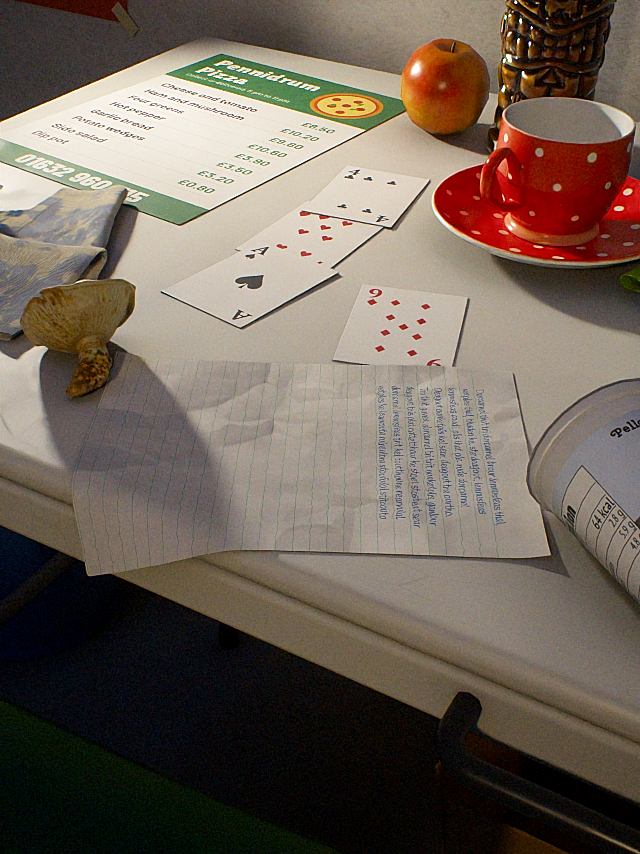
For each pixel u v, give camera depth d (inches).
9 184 30.16
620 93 37.13
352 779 49.64
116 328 22.69
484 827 35.83
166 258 26.86
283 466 20.20
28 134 33.09
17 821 26.98
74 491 19.69
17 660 54.73
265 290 25.58
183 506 19.18
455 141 33.68
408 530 18.83
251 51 40.40
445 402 22.04
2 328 23.55
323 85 37.47
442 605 17.42
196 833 26.78
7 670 54.30
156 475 19.87
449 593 17.64
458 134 34.16
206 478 19.85
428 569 18.09
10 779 27.88
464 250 27.65
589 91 31.21
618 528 16.58
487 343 24.00
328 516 19.08
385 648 17.72
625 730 15.98
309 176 31.20
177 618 57.44
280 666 54.95
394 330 24.28
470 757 16.25
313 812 48.20
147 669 54.57
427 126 33.39
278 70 38.63
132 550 19.16
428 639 17.12
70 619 54.51
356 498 19.50
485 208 28.76
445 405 21.96
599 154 25.53
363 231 28.32
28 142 32.58
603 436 17.12
